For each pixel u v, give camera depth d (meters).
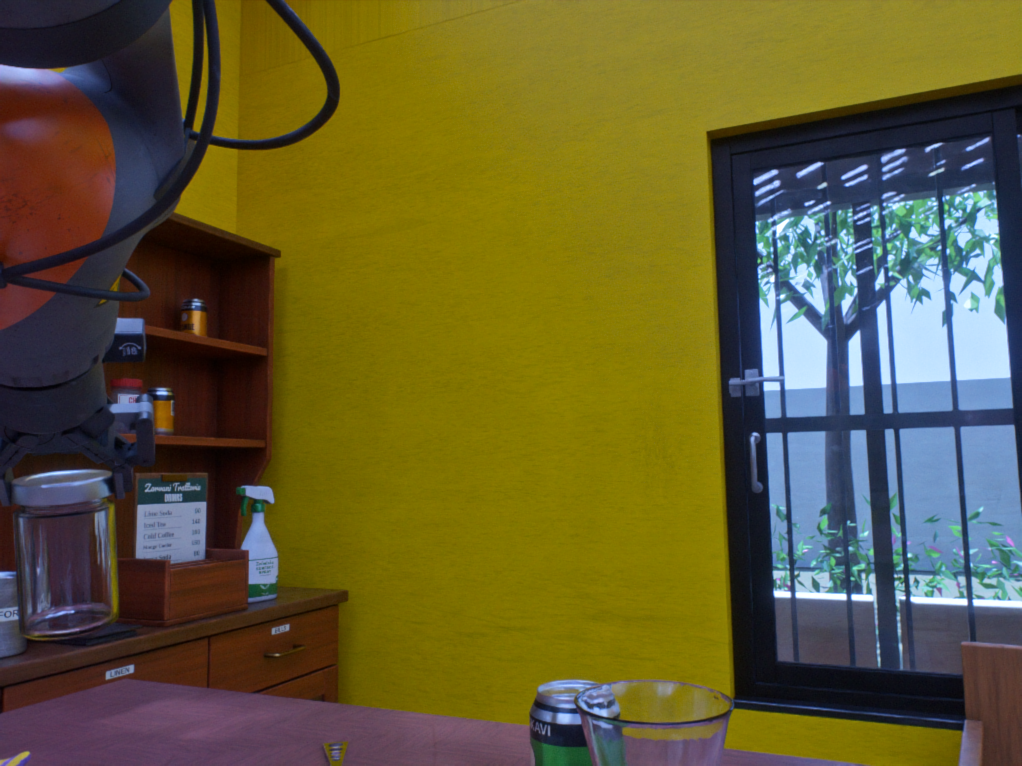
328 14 2.413
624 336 1.952
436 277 2.179
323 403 2.292
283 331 2.373
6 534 1.748
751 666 1.815
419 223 2.217
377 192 2.283
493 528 2.045
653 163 1.962
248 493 1.949
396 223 2.247
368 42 2.343
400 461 2.173
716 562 1.817
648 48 1.994
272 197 2.436
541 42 2.115
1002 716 1.454
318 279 2.339
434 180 2.210
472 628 2.043
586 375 1.982
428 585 2.105
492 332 2.096
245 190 2.482
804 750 1.710
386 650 2.137
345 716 0.971
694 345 1.882
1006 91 1.713
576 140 2.050
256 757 0.833
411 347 2.191
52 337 0.493
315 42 0.352
